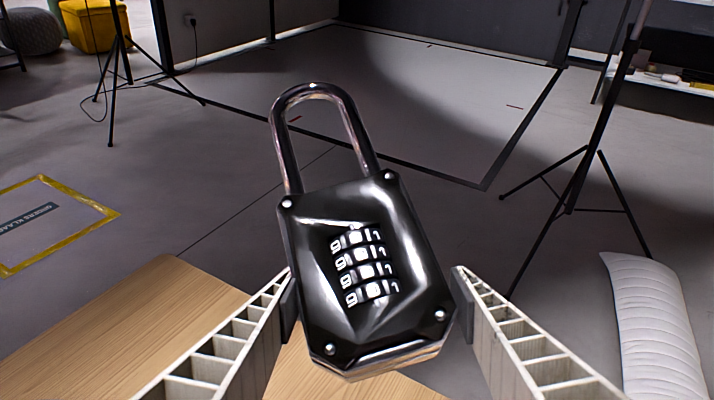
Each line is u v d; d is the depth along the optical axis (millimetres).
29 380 448
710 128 3125
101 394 440
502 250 1868
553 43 4207
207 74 3441
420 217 2032
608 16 3891
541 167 2496
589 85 3759
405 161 2457
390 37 4693
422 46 4467
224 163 2336
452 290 162
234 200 2061
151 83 3219
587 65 4148
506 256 1837
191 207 1997
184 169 2264
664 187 2388
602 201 2234
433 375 1353
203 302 547
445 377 1349
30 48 3490
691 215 2173
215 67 3587
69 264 1656
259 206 2033
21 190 2032
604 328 1544
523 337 119
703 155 2750
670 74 3340
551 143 2764
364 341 139
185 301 547
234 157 2394
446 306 145
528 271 1768
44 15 3503
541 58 4320
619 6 3818
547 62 4228
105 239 1784
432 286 148
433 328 141
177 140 2520
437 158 2508
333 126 2781
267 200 2076
